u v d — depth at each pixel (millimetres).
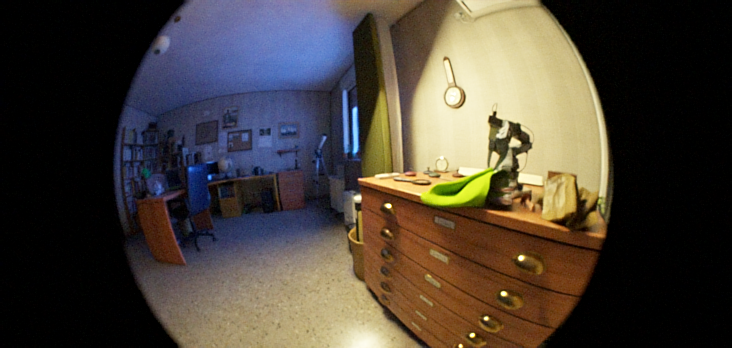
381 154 1236
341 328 594
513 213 219
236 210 2202
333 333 553
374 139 1293
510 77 493
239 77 1818
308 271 1127
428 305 416
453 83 874
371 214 751
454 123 967
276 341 410
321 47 1660
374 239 747
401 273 565
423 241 456
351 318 675
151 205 426
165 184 1250
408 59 1213
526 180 441
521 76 421
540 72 283
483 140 787
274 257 1268
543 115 374
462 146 940
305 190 3405
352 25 1255
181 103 1476
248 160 2731
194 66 866
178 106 1485
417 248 482
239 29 780
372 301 818
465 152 925
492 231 254
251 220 2133
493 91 637
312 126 3323
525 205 238
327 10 948
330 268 1189
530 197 221
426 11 799
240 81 1959
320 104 3338
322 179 3570
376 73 1113
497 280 217
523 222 183
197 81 1240
